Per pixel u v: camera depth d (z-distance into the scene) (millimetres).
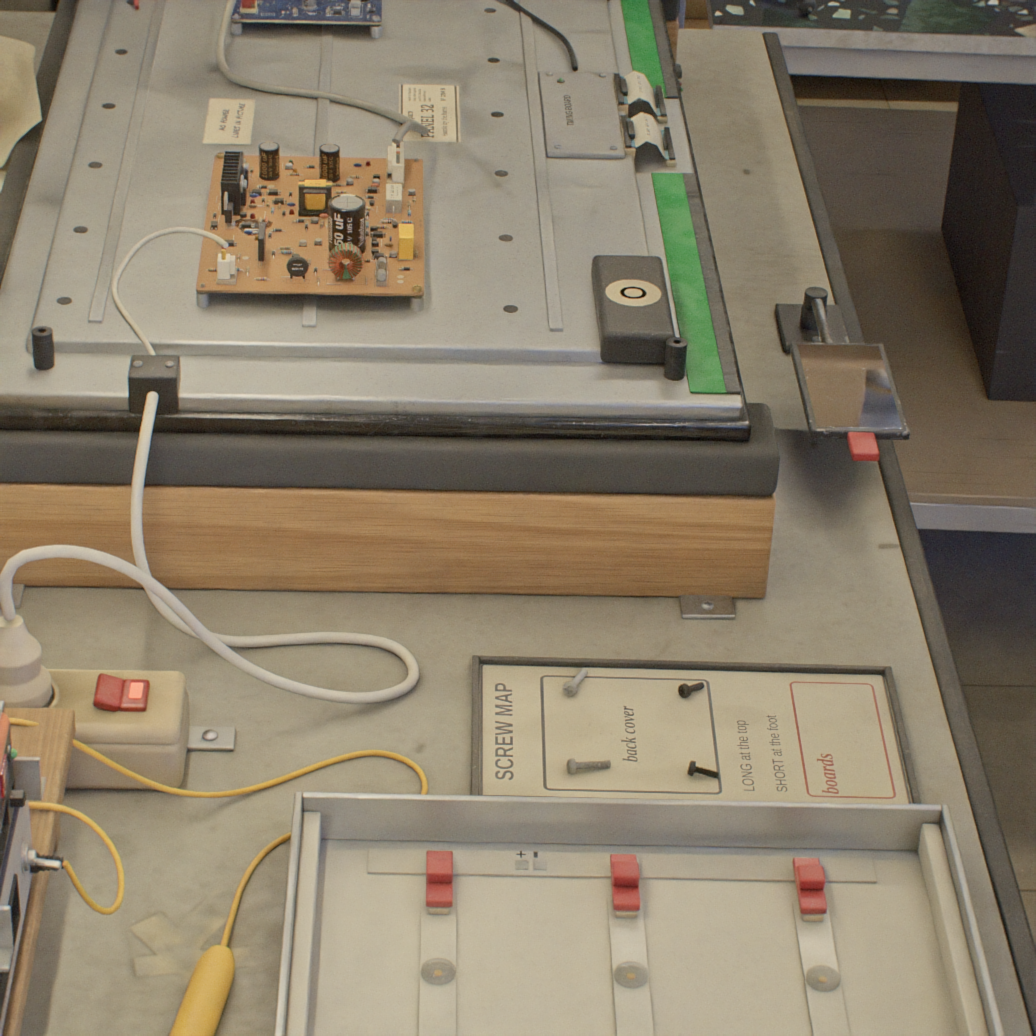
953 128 3473
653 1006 1230
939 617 1512
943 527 2732
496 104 1773
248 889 1292
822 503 1609
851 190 3304
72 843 1316
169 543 1487
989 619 2927
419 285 1522
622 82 1790
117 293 1522
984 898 1308
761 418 1498
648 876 1304
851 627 1500
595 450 1464
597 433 1467
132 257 1568
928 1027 1225
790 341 1766
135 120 1724
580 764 1373
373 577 1503
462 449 1461
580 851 1322
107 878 1295
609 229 1623
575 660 1453
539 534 1491
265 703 1419
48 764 1248
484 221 1626
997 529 2732
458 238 1605
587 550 1497
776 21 2440
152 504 1473
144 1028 1209
